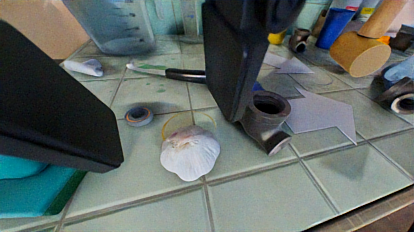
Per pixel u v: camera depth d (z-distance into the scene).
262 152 0.143
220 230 0.096
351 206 0.113
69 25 0.335
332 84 0.258
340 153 0.149
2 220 0.091
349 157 0.147
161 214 0.100
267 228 0.099
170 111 0.175
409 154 0.156
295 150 0.148
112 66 0.243
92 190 0.107
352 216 0.108
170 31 0.391
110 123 0.054
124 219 0.096
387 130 0.181
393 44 0.445
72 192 0.103
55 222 0.093
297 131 0.165
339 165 0.139
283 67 0.290
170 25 0.380
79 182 0.108
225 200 0.109
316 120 0.181
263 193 0.115
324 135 0.166
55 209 0.092
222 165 0.130
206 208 0.105
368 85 0.266
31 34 0.329
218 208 0.105
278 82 0.248
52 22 0.324
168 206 0.104
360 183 0.127
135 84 0.210
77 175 0.106
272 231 0.098
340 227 0.102
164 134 0.150
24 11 0.300
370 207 0.113
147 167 0.123
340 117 0.189
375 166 0.141
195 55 0.304
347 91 0.244
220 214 0.103
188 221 0.098
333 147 0.154
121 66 0.246
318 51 0.388
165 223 0.097
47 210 0.088
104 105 0.056
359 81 0.275
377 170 0.138
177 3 0.350
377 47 0.227
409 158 0.152
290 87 0.239
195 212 0.102
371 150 0.155
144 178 0.116
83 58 0.256
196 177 0.101
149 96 0.193
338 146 0.156
